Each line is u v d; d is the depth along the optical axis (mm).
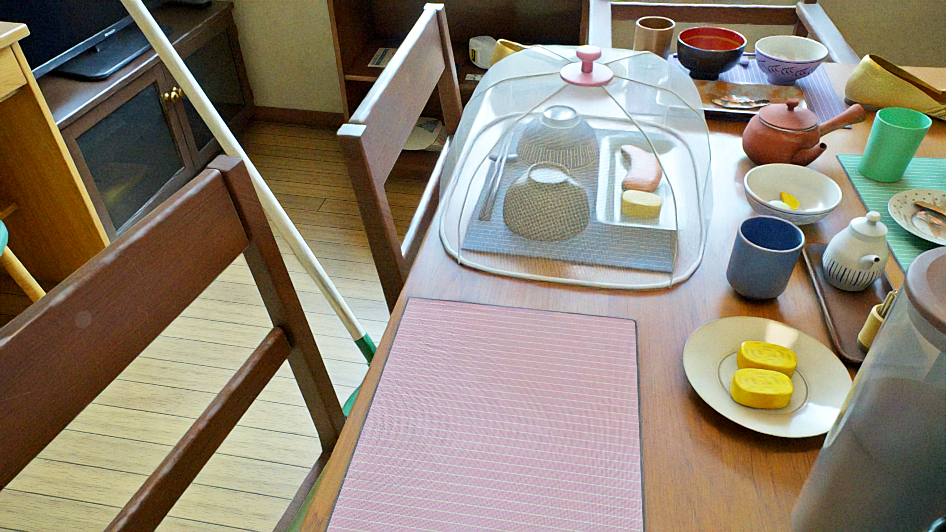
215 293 1853
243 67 2464
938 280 397
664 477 596
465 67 2111
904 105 1103
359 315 1778
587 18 1820
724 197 938
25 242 1818
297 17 2350
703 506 575
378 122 827
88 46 1874
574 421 640
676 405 657
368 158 778
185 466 697
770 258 720
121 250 595
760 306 766
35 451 540
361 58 2174
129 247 602
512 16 2176
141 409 1547
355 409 658
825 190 889
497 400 660
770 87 1158
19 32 1416
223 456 1445
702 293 784
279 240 2038
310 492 883
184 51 2117
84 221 1725
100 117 1798
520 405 655
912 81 1124
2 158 1643
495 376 684
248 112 2533
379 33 2300
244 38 2440
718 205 923
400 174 2291
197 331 1739
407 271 943
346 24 2047
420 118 2424
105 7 1924
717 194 944
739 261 748
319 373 888
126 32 2064
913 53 2046
